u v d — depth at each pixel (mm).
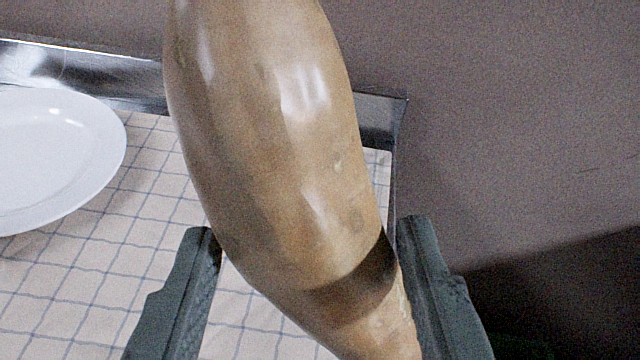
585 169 596
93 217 429
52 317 361
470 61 509
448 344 121
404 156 612
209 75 125
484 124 564
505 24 476
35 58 517
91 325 360
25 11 521
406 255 159
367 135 545
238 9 125
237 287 396
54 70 526
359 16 487
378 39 502
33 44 505
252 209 139
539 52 493
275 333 372
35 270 387
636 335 851
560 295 789
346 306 160
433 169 622
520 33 481
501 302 821
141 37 530
